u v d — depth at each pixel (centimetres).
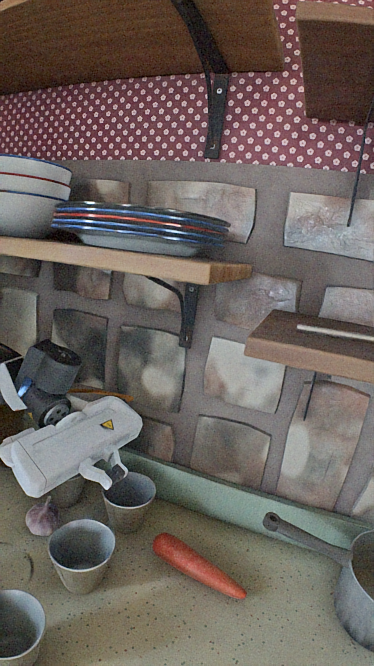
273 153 46.4
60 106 56.1
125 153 53.9
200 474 59.8
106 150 55.0
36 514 50.4
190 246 37.6
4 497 57.4
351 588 40.4
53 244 34.2
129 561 48.9
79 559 46.3
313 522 53.4
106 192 55.4
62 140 57.4
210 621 41.0
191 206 51.0
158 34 37.6
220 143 48.6
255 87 45.1
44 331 67.2
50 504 53.1
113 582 45.0
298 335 33.1
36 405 48.1
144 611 41.3
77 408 67.9
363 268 45.3
